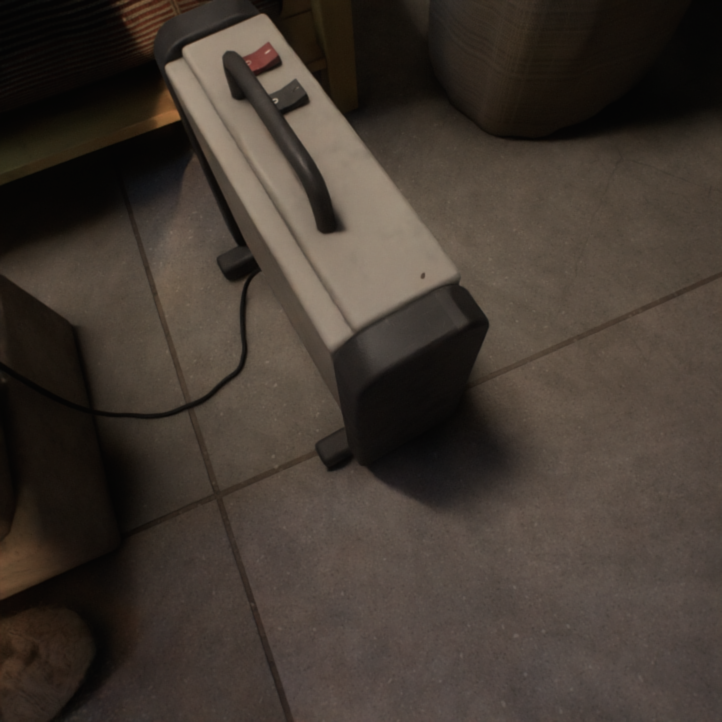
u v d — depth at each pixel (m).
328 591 0.559
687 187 0.727
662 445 0.596
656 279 0.676
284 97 0.383
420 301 0.316
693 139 0.757
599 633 0.530
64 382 0.603
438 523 0.579
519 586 0.550
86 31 0.583
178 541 0.587
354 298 0.323
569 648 0.526
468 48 0.675
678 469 0.585
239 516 0.594
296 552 0.576
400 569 0.563
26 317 0.578
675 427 0.603
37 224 0.764
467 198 0.739
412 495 0.592
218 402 0.647
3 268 0.738
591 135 0.770
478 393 0.632
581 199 0.728
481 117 0.757
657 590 0.541
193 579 0.571
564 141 0.768
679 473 0.584
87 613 0.564
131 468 0.621
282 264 0.346
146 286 0.713
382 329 0.310
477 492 0.589
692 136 0.759
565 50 0.614
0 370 0.503
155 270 0.723
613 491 0.581
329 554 0.573
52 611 0.545
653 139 0.761
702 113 0.775
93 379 0.666
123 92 0.702
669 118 0.774
